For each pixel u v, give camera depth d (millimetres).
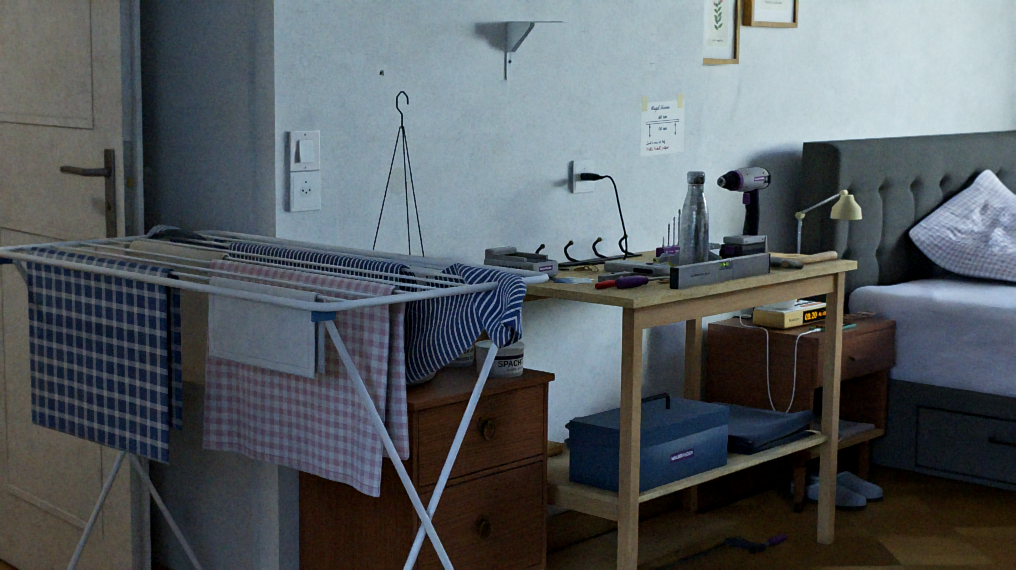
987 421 4774
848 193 5129
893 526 4561
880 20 5516
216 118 3547
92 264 2989
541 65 4092
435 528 3400
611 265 3998
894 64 5622
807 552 4307
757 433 4165
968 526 4569
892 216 5319
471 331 2852
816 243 5078
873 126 5554
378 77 3666
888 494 4901
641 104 4427
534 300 4165
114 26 3436
